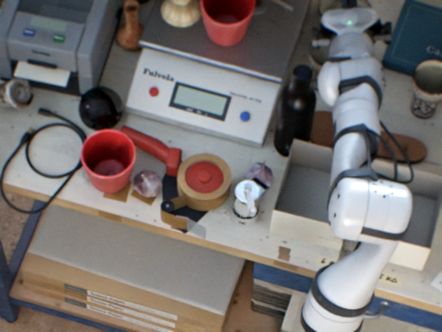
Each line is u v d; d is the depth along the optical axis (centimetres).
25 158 263.0
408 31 273.0
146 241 318.8
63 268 315.9
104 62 268.6
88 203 259.4
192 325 316.2
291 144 258.0
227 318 325.7
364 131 192.1
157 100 263.8
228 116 262.5
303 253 256.2
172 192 260.5
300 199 260.5
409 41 272.1
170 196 260.1
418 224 259.0
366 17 218.1
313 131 265.8
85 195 260.1
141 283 314.6
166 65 263.8
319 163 260.4
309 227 251.3
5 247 354.8
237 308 327.7
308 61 273.2
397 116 268.6
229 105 262.5
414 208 260.3
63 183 260.0
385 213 182.6
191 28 262.6
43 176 260.9
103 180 252.0
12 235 356.2
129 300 313.4
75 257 316.8
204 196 254.6
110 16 263.5
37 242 318.1
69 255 317.0
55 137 265.0
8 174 261.5
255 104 262.0
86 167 251.5
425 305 254.1
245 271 331.6
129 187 260.9
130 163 257.5
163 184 261.1
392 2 279.4
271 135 266.2
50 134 265.2
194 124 263.1
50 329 346.0
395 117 268.5
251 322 326.3
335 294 196.0
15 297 329.0
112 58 272.5
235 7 260.9
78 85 263.7
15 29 255.1
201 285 314.7
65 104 268.0
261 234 257.6
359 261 193.4
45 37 254.6
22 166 262.3
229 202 260.2
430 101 260.5
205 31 262.4
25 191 261.7
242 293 329.2
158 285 314.4
